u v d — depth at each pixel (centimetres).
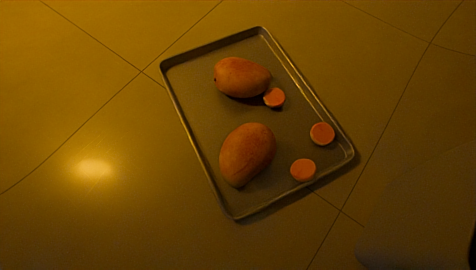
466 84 67.9
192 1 80.5
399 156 59.0
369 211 53.7
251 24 76.4
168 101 64.7
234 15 77.9
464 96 66.3
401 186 46.8
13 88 66.0
